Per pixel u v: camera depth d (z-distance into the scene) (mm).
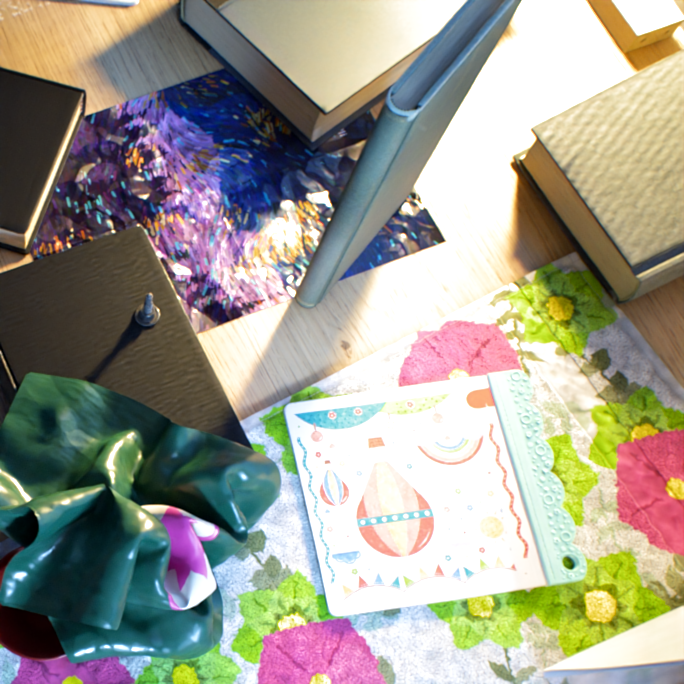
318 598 606
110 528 512
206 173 697
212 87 718
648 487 626
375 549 611
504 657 595
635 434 636
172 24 734
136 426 603
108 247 646
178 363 620
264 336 661
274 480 561
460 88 537
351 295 670
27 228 651
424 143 566
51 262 643
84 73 722
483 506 619
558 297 664
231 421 607
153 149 703
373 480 623
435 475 625
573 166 648
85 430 600
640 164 642
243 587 608
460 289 671
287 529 619
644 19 711
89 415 599
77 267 642
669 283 671
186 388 614
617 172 643
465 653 596
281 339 661
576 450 633
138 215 688
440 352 653
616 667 503
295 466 630
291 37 678
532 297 664
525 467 622
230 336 661
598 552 614
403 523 615
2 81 684
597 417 639
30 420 601
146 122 709
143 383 616
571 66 722
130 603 559
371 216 585
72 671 594
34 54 727
